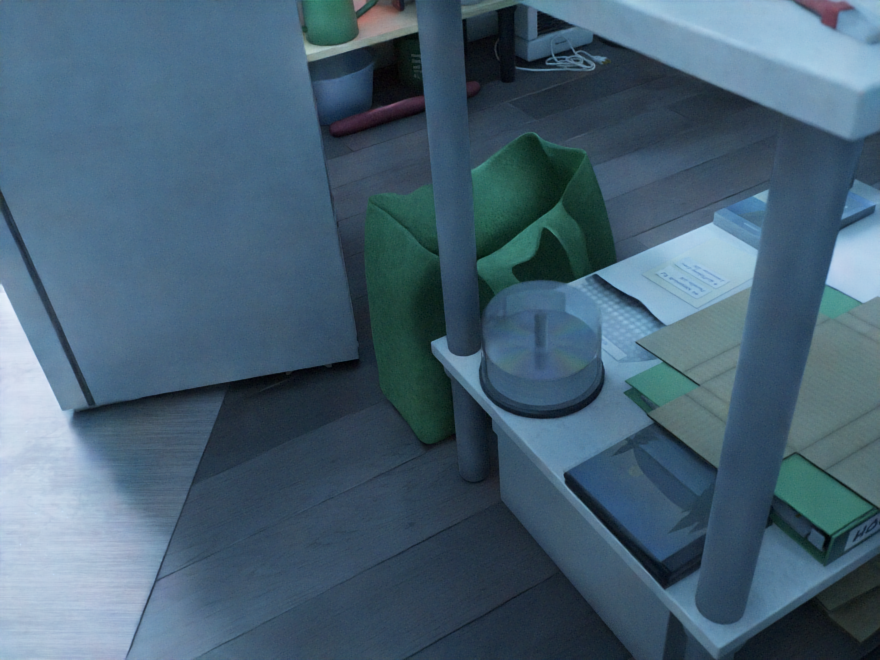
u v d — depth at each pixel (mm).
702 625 692
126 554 1074
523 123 1949
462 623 960
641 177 1711
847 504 726
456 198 854
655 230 1557
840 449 776
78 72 987
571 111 1977
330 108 1995
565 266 1184
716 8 433
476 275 928
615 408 895
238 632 976
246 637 970
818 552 734
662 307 999
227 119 1051
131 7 956
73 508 1142
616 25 466
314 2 1798
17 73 976
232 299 1208
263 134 1071
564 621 951
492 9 1988
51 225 1094
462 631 952
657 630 837
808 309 495
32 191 1063
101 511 1133
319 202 1141
